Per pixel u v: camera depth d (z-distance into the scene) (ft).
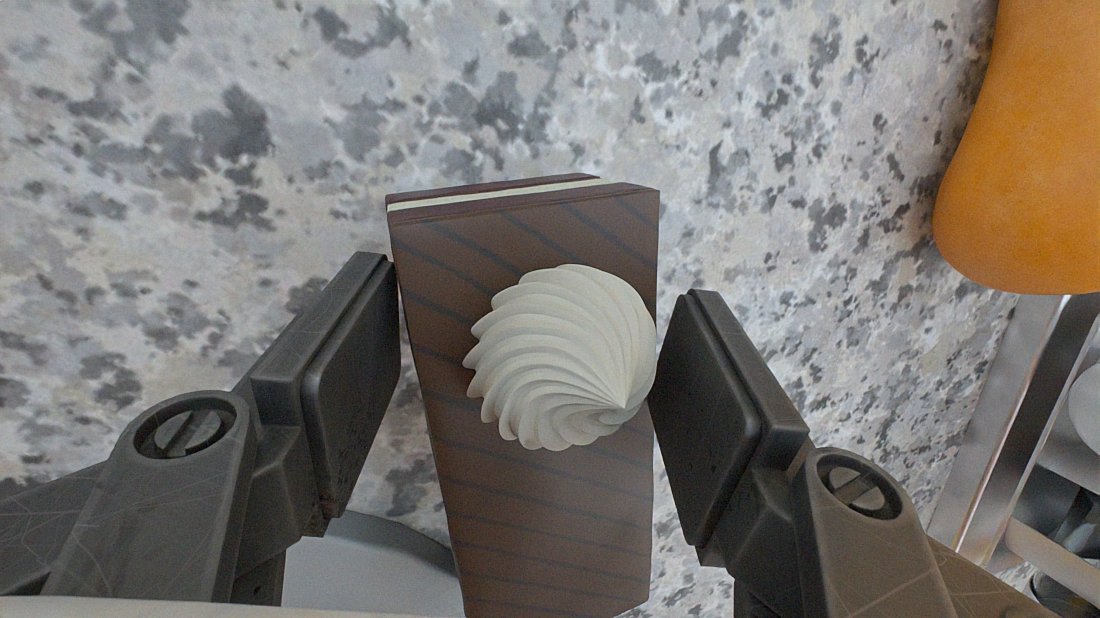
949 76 0.514
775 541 0.196
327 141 0.344
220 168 0.329
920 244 0.594
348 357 0.226
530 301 0.244
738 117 0.447
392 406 0.435
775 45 0.434
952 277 0.639
